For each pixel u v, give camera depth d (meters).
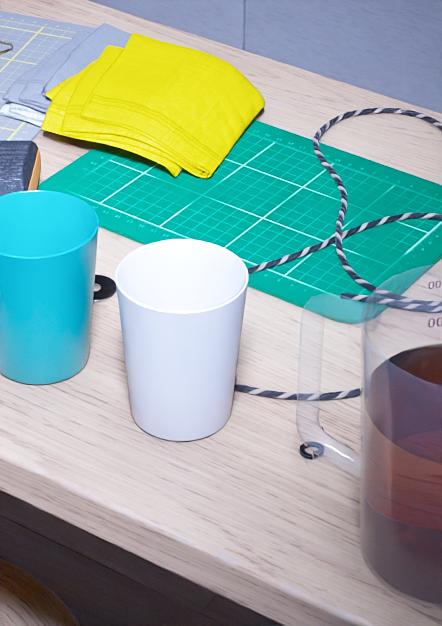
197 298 1.083
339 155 1.331
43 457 1.055
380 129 1.371
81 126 1.322
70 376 1.114
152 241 1.235
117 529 1.029
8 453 1.058
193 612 2.312
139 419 1.071
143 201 1.276
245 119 1.351
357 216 1.264
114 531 1.031
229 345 1.038
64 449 1.061
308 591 0.969
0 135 1.349
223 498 1.028
